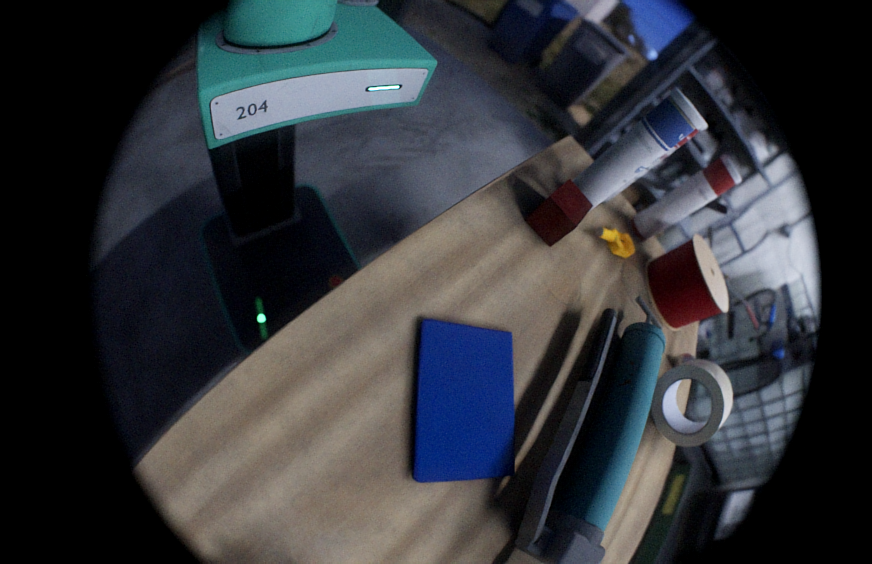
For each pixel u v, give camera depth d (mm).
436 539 196
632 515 281
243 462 163
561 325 335
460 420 238
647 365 297
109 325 651
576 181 405
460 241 316
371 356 234
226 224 807
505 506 230
